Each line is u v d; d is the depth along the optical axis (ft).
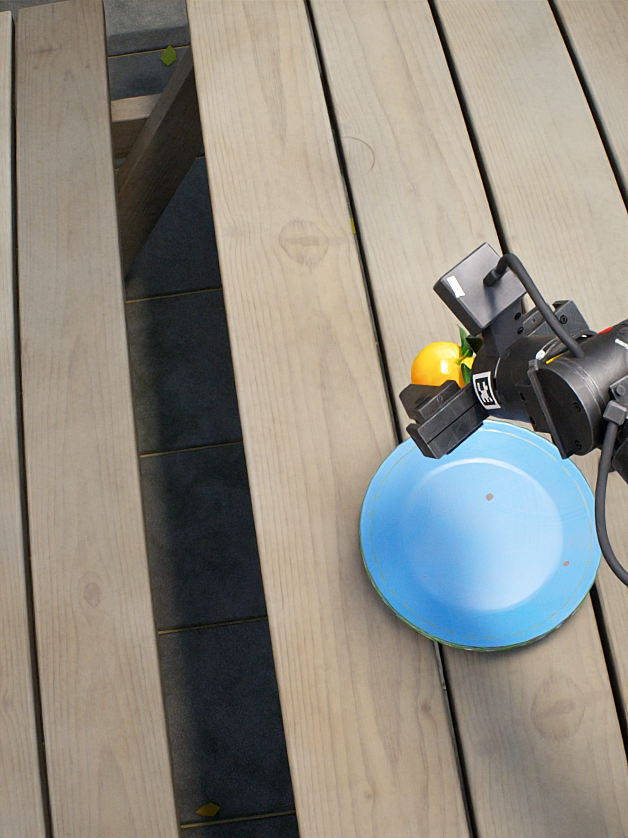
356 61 4.431
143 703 4.425
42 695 4.441
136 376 6.670
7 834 4.220
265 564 3.604
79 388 4.976
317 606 3.547
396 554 3.554
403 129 4.286
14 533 4.712
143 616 4.566
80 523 4.726
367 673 3.461
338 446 3.761
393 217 4.119
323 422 3.796
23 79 5.713
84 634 4.538
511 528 3.591
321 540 3.633
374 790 3.320
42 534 4.709
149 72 7.619
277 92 4.369
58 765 4.328
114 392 4.966
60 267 5.230
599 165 4.216
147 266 6.974
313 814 3.294
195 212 7.131
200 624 6.082
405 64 4.423
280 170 4.212
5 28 5.875
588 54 4.451
